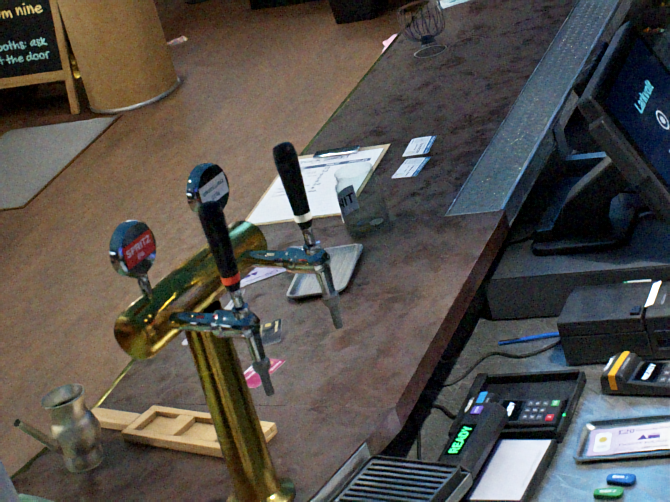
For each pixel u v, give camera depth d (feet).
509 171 11.524
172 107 26.287
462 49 13.942
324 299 8.213
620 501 9.020
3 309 21.024
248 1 30.465
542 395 10.085
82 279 21.238
